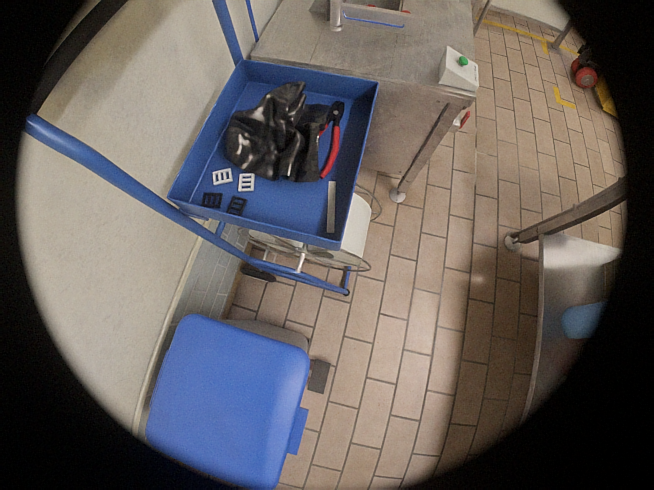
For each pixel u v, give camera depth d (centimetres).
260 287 114.6
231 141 43.4
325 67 67.3
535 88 158.3
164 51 46.0
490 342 103.4
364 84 47.3
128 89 40.7
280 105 41.9
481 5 169.1
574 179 132.2
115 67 37.0
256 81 53.6
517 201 127.9
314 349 104.7
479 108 151.2
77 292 38.3
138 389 57.5
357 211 76.2
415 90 66.4
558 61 170.2
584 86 157.3
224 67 67.2
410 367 101.1
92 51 32.2
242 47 73.1
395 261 118.0
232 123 42.7
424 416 93.5
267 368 53.0
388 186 132.3
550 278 90.1
